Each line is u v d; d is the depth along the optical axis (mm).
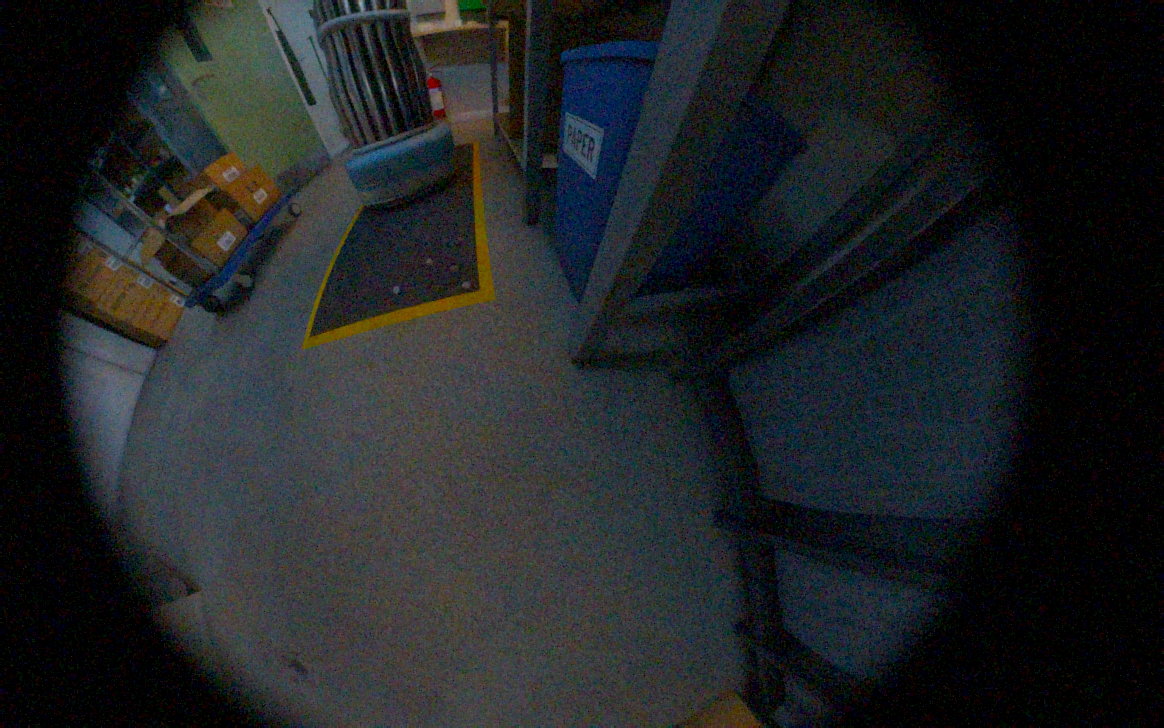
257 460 207
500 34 753
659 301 304
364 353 380
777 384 197
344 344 383
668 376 411
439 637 138
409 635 127
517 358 408
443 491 286
